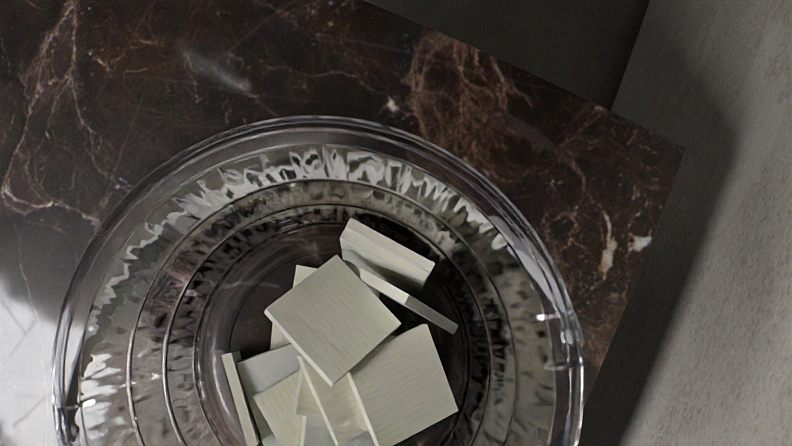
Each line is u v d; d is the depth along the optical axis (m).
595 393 0.983
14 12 0.719
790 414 0.514
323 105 0.712
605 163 0.709
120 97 0.713
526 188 0.708
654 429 0.749
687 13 1.262
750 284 0.666
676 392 0.735
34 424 0.695
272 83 0.714
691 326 0.765
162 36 0.717
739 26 0.958
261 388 0.630
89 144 0.711
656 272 0.941
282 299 0.598
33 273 0.704
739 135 0.828
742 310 0.662
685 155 1.001
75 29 0.718
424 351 0.625
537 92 0.713
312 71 0.714
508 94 0.713
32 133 0.712
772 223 0.666
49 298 0.702
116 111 0.713
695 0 1.237
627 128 0.711
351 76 0.714
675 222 0.942
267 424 0.630
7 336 0.700
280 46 0.716
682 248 0.881
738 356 0.634
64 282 0.703
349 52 0.715
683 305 0.810
